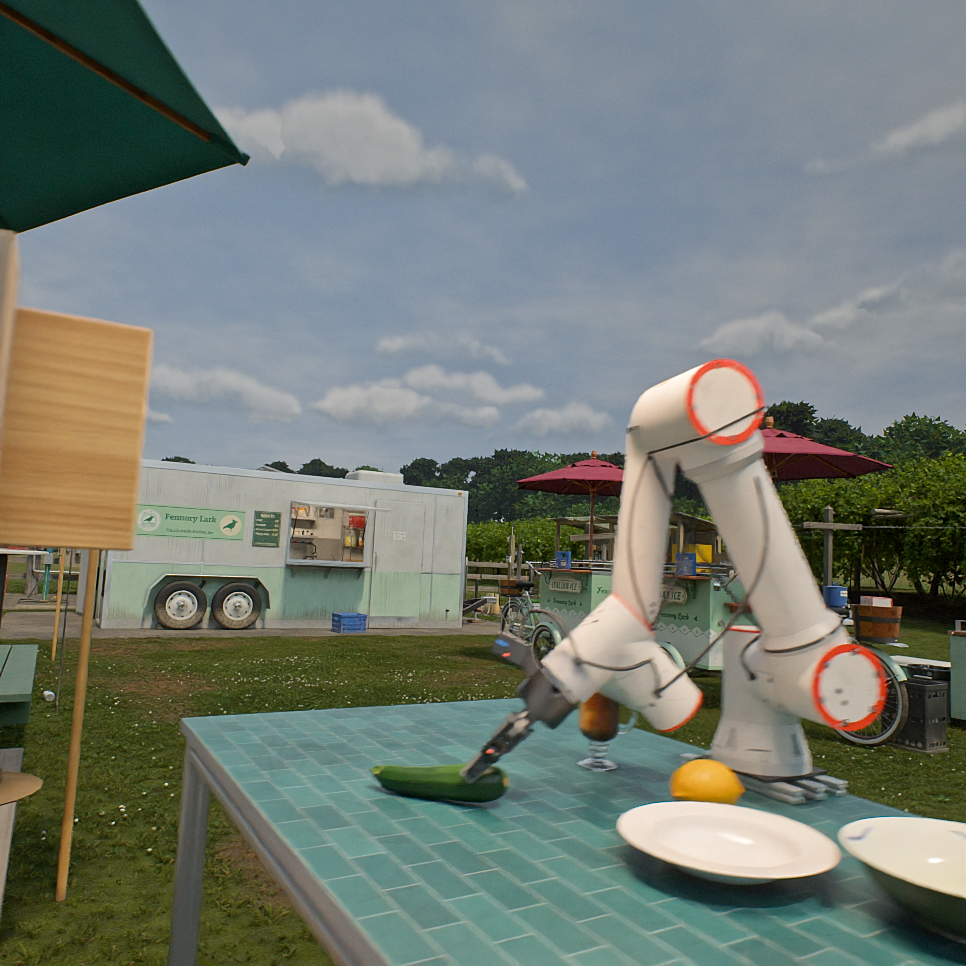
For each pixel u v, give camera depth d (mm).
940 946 686
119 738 4412
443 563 12875
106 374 667
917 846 830
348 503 12109
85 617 2492
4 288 555
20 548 6839
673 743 1446
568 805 1040
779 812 1053
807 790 1133
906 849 826
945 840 831
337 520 14194
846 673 1040
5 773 2159
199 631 10506
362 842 870
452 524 13004
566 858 851
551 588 8122
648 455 1141
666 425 1072
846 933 702
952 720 6160
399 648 9495
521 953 638
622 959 636
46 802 3315
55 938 2179
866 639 5109
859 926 718
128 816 3191
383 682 6771
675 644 6422
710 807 946
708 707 6354
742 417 1028
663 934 684
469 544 30067
